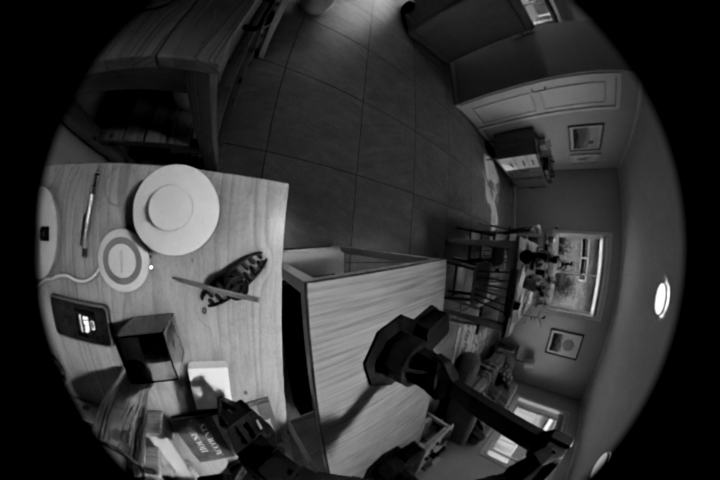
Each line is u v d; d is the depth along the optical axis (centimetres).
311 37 98.7
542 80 122.4
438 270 59.7
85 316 13.1
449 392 34.3
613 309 200.3
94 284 15.4
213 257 28.0
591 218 250.3
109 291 17.2
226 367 27.3
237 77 69.8
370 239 142.1
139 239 20.0
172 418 21.3
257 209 31.7
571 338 263.0
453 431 213.9
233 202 29.2
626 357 104.1
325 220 120.2
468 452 186.9
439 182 190.6
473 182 241.3
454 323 235.1
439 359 38.5
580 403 199.4
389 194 150.1
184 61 13.4
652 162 67.4
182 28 10.9
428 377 39.5
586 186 254.3
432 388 38.8
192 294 26.0
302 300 37.9
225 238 28.9
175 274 24.4
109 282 16.8
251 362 32.0
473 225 245.6
